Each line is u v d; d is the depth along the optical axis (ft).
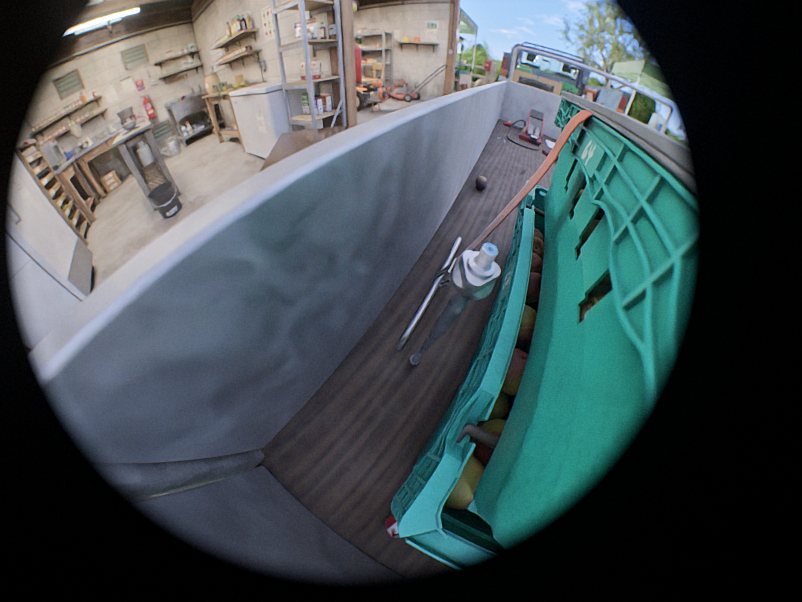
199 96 10.298
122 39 5.742
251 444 0.623
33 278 1.706
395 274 1.202
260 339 0.437
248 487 0.465
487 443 0.377
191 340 0.281
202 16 7.536
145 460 0.217
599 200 0.313
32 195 1.965
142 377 0.210
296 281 0.468
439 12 10.413
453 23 10.428
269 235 0.352
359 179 0.508
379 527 0.481
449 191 1.641
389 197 0.694
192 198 6.340
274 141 6.686
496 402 0.597
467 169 2.180
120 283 0.187
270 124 6.275
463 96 1.017
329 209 0.462
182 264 0.236
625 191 0.220
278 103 5.996
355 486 0.640
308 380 0.808
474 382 0.557
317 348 0.731
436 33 11.599
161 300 0.221
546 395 0.302
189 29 8.512
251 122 6.922
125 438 0.180
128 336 0.185
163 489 0.227
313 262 0.493
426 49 12.852
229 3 6.079
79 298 2.714
